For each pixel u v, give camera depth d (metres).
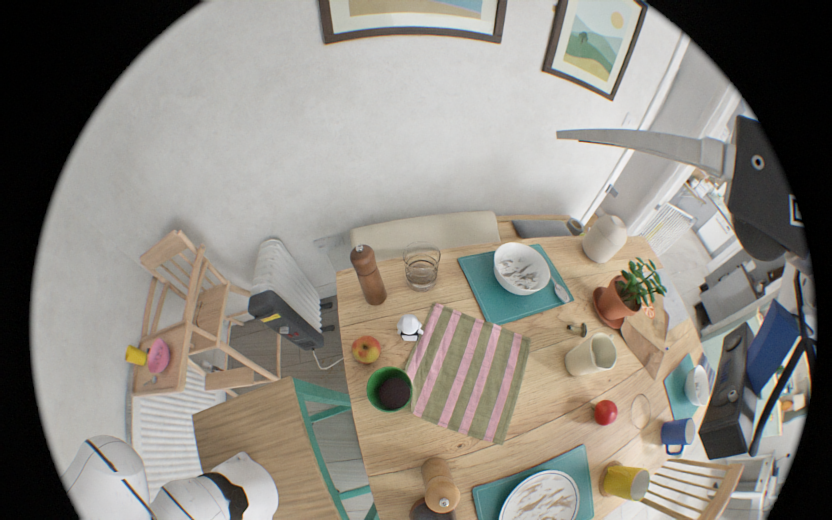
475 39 0.279
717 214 1.490
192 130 0.270
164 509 0.103
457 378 0.456
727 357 0.060
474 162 0.759
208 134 0.318
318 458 0.393
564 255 0.601
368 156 0.647
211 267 0.646
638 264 0.382
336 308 1.353
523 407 0.433
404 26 0.231
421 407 0.433
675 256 1.776
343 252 1.083
